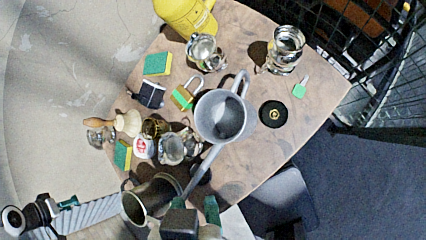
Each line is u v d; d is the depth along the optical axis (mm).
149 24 391
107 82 427
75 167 535
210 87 343
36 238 464
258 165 298
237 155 314
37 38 170
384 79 514
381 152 706
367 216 687
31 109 243
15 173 246
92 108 442
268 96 298
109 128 447
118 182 985
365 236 657
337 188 823
